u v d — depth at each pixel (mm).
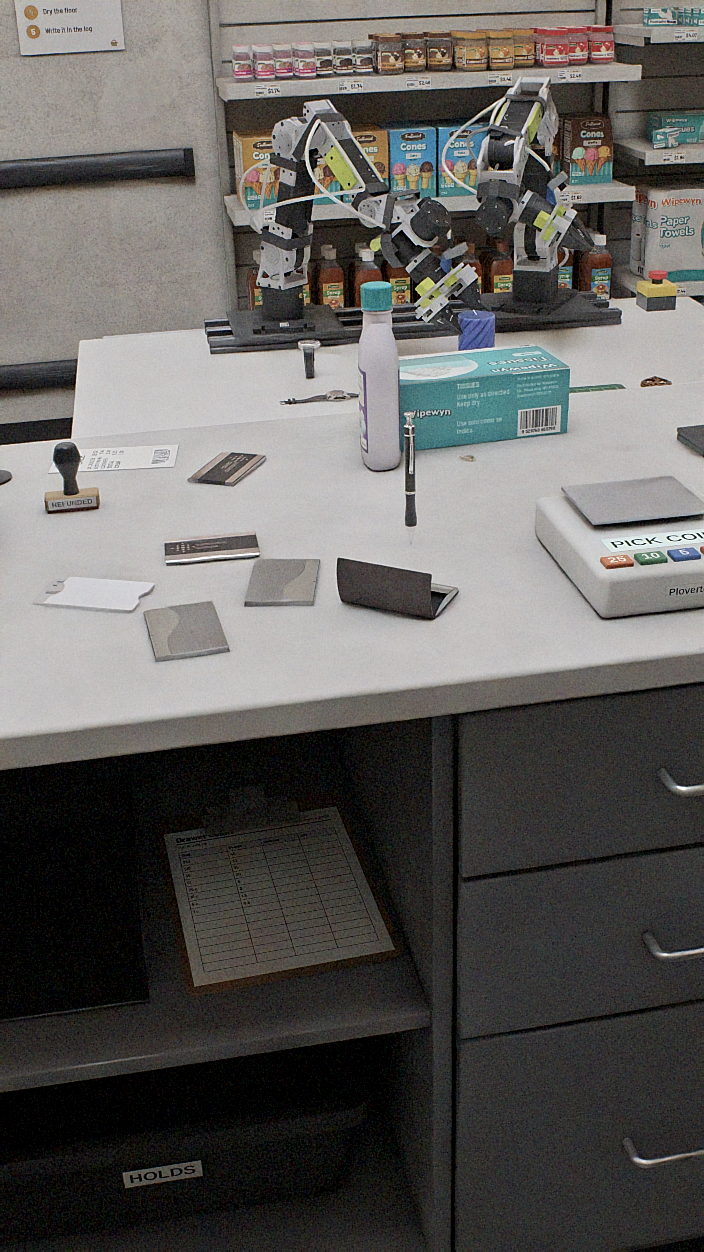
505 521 1403
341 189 3814
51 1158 1438
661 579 1181
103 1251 1534
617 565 1182
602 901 1260
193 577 1304
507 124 2529
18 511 1477
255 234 4103
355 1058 1557
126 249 4090
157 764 1745
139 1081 1768
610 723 1169
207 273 4168
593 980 1304
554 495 1465
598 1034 1339
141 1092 1750
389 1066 1654
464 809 1182
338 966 1381
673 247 4045
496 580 1274
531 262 2839
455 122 3872
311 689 1099
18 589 1293
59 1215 1523
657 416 1697
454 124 3827
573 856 1228
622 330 2783
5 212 3975
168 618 1212
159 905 1484
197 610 1224
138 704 1086
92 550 1372
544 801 1194
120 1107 1728
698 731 1191
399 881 1420
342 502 1467
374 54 3732
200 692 1101
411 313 2845
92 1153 1445
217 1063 1793
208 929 1440
